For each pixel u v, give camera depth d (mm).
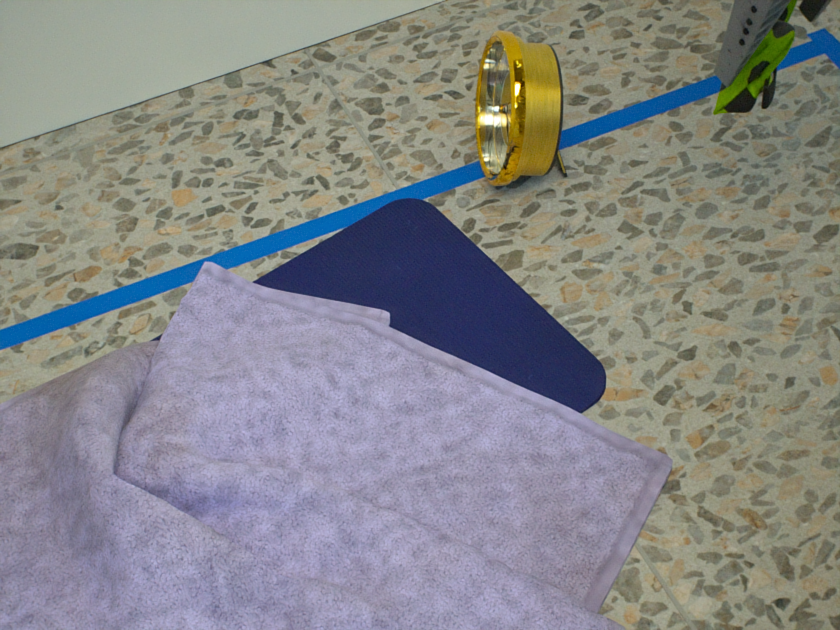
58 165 1222
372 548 989
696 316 1130
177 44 1252
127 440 1021
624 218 1189
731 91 1070
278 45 1293
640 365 1103
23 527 1012
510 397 1075
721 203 1198
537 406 1071
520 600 966
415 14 1332
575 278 1152
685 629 977
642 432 1068
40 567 994
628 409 1080
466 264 1155
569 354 1104
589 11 1334
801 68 1290
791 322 1127
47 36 1200
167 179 1214
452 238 1171
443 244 1167
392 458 1044
